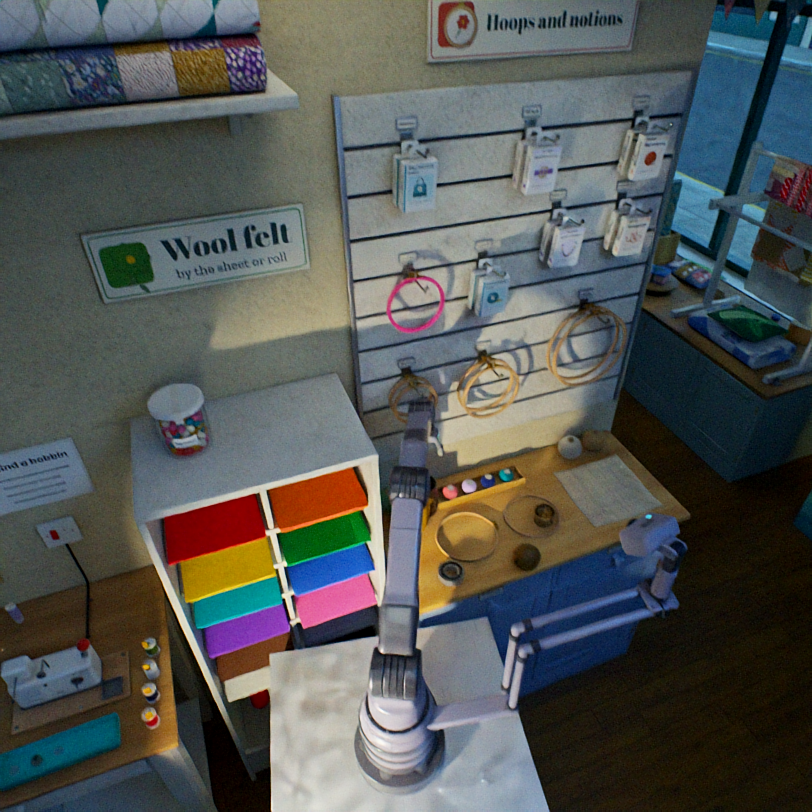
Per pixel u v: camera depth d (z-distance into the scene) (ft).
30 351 4.162
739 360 9.834
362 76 3.939
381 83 4.008
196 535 4.501
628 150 4.831
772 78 10.782
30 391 4.326
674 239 12.252
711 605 8.378
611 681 7.534
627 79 4.588
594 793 6.543
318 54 3.767
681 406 10.872
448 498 6.237
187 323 4.479
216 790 6.557
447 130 4.303
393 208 4.498
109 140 3.614
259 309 4.632
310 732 4.628
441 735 4.470
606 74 4.564
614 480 6.498
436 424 5.988
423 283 4.979
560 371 6.214
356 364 5.191
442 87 4.172
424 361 5.465
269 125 3.903
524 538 5.887
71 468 4.791
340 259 4.643
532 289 5.446
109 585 5.529
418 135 4.247
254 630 5.286
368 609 5.875
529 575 5.613
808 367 9.500
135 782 6.017
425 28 3.909
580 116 4.625
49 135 3.483
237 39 2.943
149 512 3.970
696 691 7.426
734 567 8.877
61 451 4.672
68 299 4.059
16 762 4.317
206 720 7.143
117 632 5.158
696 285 11.636
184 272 4.210
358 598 5.567
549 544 5.829
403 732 3.931
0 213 3.617
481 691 4.883
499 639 6.312
